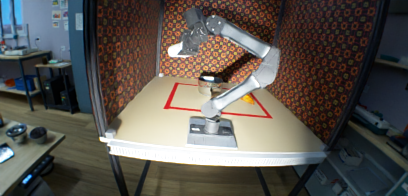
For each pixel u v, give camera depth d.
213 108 0.600
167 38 1.273
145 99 0.902
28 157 0.473
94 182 1.123
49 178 1.002
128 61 0.753
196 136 0.631
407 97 0.832
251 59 1.381
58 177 1.045
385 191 0.744
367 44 0.480
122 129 0.607
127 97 0.805
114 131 0.549
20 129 0.542
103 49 0.510
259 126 0.789
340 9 0.609
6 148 0.453
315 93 0.802
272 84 1.342
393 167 0.845
